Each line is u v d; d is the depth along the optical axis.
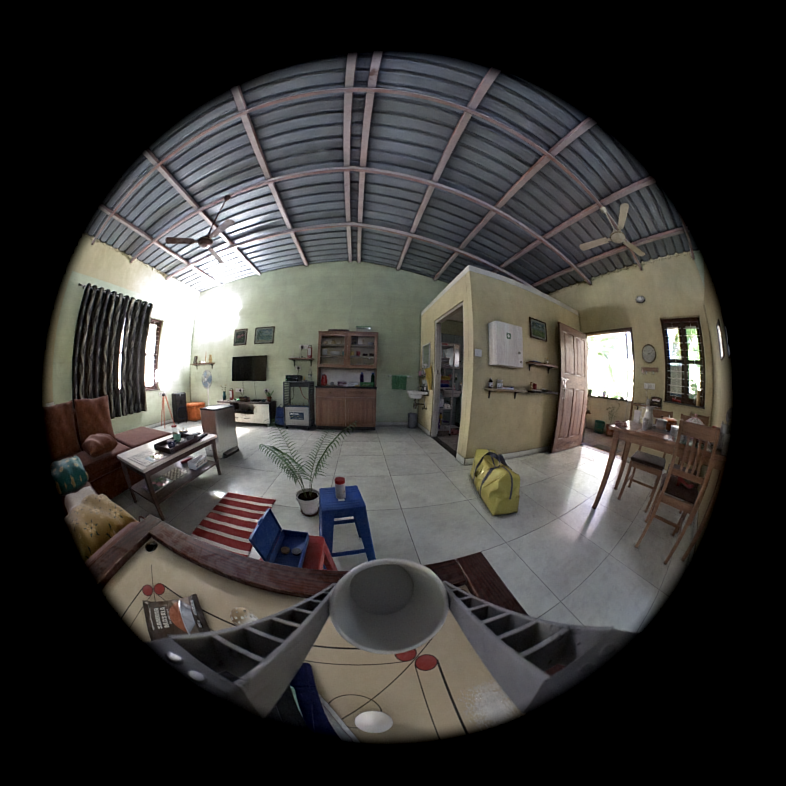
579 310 2.387
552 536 0.856
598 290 1.822
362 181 1.591
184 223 1.117
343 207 2.154
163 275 1.854
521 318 2.236
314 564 0.456
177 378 3.060
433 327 3.468
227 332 3.634
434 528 1.199
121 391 1.295
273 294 3.720
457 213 1.991
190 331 3.335
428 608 0.074
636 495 0.740
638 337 1.221
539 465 2.052
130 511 0.433
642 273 0.764
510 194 1.257
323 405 3.728
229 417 2.133
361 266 3.928
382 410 4.306
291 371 3.967
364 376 4.171
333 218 2.394
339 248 3.370
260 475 1.737
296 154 0.943
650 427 0.616
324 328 3.975
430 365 3.578
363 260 3.871
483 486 1.464
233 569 0.209
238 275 3.371
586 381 2.403
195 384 3.598
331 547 0.759
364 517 0.818
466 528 1.164
